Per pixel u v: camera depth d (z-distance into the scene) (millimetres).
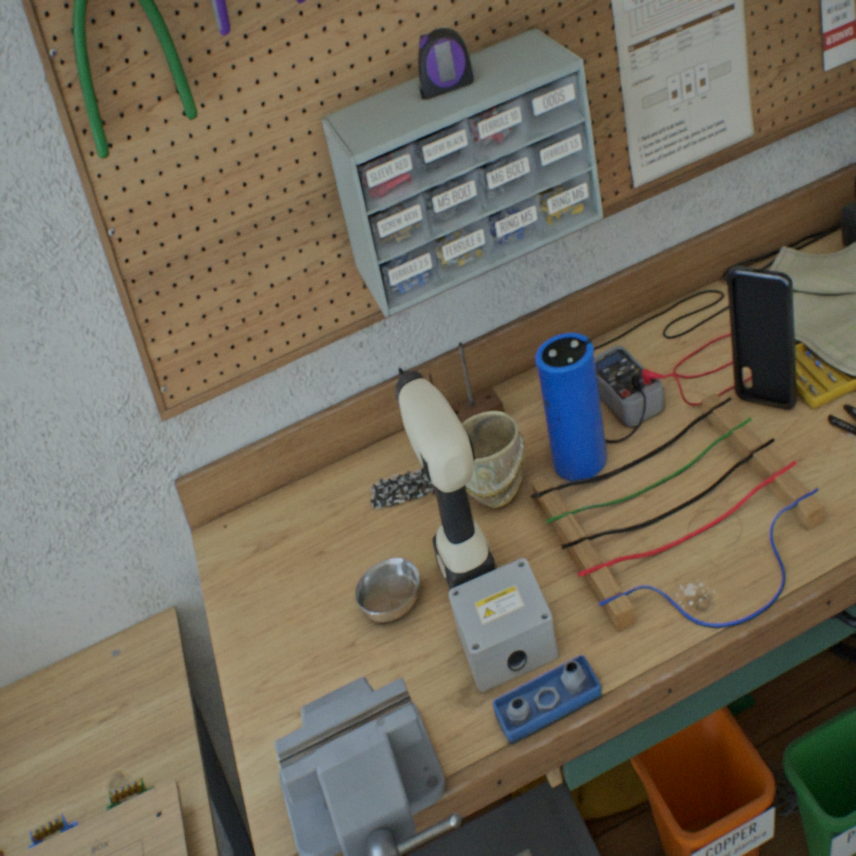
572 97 1363
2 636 1599
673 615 1253
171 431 1559
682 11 1528
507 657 1231
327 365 1597
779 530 1305
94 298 1448
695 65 1568
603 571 1300
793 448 1403
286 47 1378
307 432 1606
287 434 1597
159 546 1624
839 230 1748
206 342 1498
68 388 1485
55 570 1585
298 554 1507
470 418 1487
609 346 1677
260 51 1370
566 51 1379
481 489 1445
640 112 1570
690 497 1388
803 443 1405
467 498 1317
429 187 1352
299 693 1316
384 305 1393
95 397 1502
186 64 1347
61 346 1459
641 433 1506
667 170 1616
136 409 1529
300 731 1090
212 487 1591
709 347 1609
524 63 1384
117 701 1542
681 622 1242
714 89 1594
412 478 1559
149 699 1529
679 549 1327
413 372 1380
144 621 1655
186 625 1693
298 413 1612
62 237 1403
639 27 1517
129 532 1599
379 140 1319
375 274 1374
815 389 1472
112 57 1315
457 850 1772
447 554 1341
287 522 1565
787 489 1318
